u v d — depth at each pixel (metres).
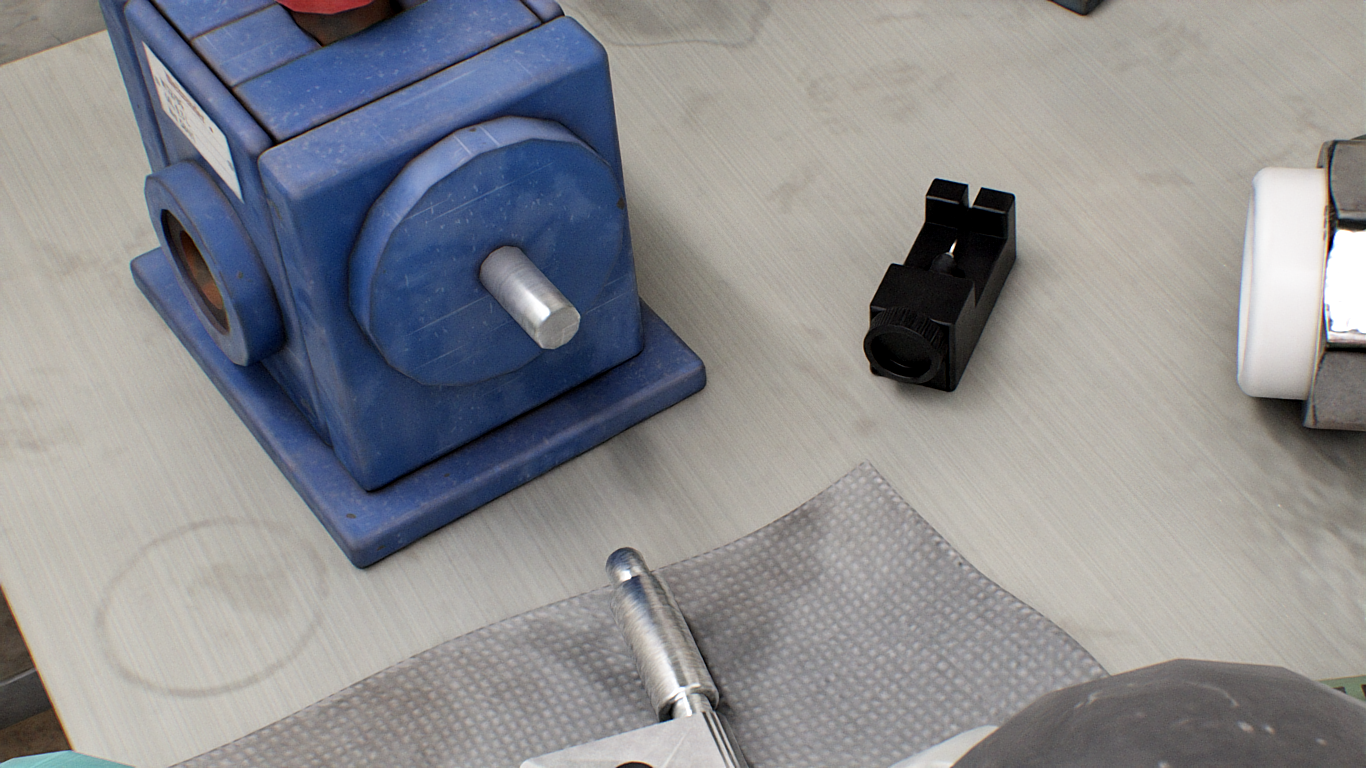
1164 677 0.094
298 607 0.710
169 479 0.747
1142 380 0.746
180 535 0.732
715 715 0.649
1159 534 0.705
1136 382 0.746
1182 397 0.740
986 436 0.735
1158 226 0.791
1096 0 0.865
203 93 0.669
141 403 0.770
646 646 0.666
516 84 0.661
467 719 0.677
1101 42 0.856
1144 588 0.692
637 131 0.842
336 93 0.664
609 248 0.696
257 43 0.681
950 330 0.730
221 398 0.769
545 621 0.698
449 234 0.658
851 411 0.746
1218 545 0.701
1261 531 0.703
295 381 0.728
